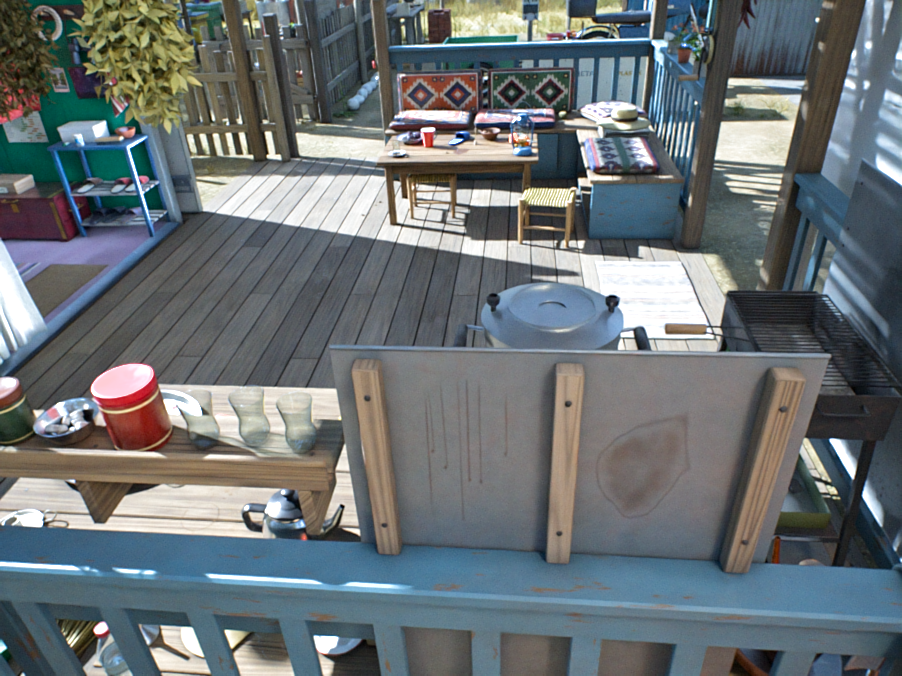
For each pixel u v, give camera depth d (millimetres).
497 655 1088
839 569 967
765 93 7373
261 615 1082
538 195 4127
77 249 4451
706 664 1134
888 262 1796
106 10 720
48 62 781
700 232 3973
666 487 928
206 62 5637
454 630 1154
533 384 856
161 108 764
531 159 4213
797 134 2394
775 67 8052
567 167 5176
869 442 1686
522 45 5256
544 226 4433
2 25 740
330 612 1059
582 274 3843
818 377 808
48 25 4175
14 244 4574
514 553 1016
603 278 3741
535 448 913
